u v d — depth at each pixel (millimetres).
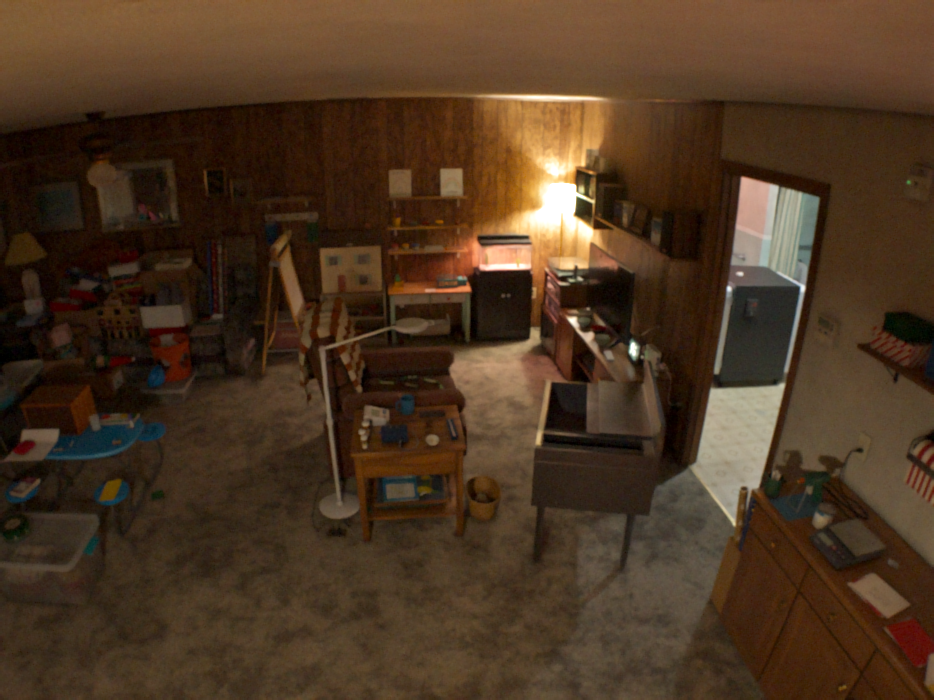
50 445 3170
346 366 3587
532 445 4278
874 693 1515
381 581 2997
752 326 4874
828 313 2434
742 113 2987
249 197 5610
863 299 2199
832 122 2278
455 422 3366
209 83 1753
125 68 1008
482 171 5822
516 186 5919
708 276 3514
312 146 5522
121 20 536
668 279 4099
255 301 5681
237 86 2080
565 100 5626
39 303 5141
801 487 2313
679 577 2980
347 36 861
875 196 2075
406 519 3489
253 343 5612
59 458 3088
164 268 5186
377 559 3156
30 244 5097
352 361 3716
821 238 2436
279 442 4273
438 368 4292
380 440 3178
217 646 2513
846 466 2318
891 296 2033
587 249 5879
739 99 2740
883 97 1353
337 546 3245
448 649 2581
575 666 2473
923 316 1869
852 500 2195
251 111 5315
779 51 801
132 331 5032
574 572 3059
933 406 1826
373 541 3295
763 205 5562
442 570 3084
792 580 2033
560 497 2925
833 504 2186
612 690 2336
